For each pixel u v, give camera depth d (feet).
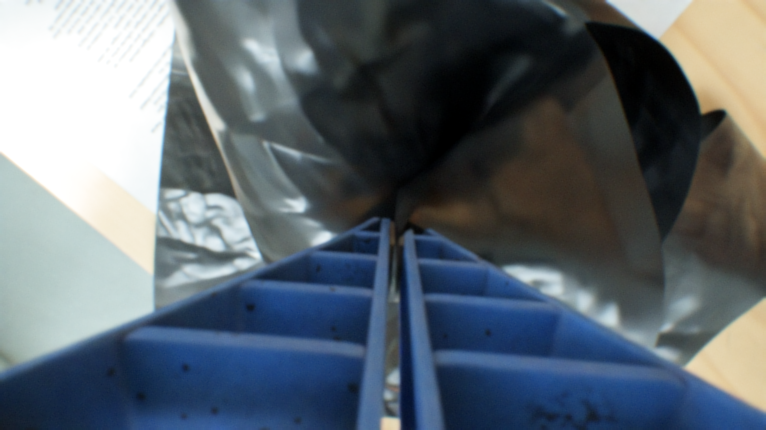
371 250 0.289
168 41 0.790
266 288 0.191
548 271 0.300
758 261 0.622
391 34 0.349
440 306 0.191
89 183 0.810
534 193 0.327
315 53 0.326
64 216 3.723
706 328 0.646
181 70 0.789
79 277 3.772
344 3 0.320
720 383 0.877
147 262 0.826
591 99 0.359
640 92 0.540
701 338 0.649
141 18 0.785
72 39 0.785
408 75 0.379
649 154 0.553
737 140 0.683
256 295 0.193
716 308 0.637
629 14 0.806
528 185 0.332
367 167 0.382
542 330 0.193
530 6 0.397
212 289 0.184
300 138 0.348
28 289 3.771
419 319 0.169
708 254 0.626
